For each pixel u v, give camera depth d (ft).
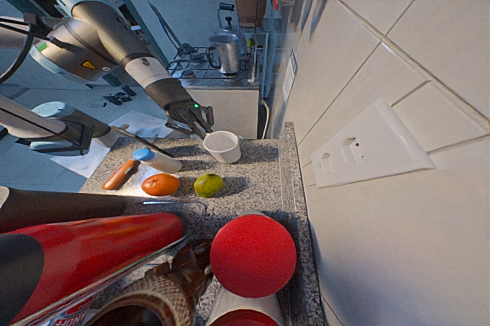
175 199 1.045
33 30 0.654
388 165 0.264
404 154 0.236
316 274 0.584
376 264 0.304
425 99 0.226
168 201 1.037
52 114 1.131
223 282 0.440
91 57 0.645
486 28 0.168
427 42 0.226
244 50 2.289
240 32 2.084
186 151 1.282
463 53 0.186
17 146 4.848
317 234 0.588
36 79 6.164
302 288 0.566
